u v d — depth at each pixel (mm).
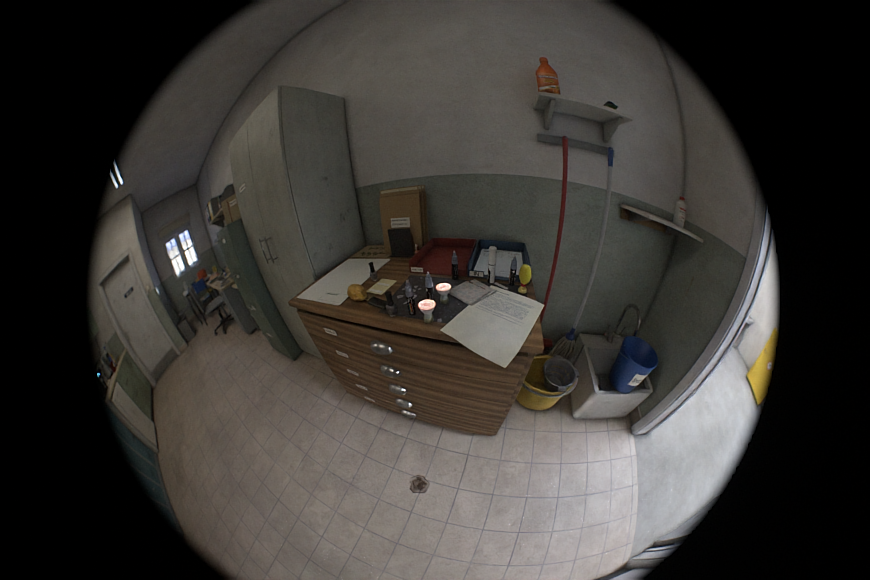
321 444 919
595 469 592
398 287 757
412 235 977
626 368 647
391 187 1027
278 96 378
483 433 871
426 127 777
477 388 637
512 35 305
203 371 1250
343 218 1046
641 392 630
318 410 1131
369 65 570
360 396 1094
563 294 1044
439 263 902
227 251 974
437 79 592
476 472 784
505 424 1003
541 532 403
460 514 591
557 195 773
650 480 314
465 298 639
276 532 315
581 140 564
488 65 479
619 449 617
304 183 727
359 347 732
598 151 544
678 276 530
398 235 971
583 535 282
